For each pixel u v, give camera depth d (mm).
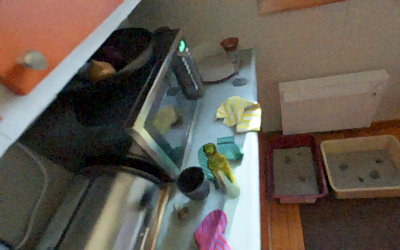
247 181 655
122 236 503
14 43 293
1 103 287
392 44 1124
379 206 1289
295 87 1267
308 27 1068
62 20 365
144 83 590
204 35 1115
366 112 1395
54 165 641
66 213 497
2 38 280
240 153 706
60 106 599
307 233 1272
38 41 323
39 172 600
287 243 1266
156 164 602
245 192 634
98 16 444
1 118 270
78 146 539
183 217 604
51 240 460
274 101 1461
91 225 484
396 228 1200
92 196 524
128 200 547
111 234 490
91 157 582
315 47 1149
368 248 1166
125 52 715
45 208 605
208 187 608
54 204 630
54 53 345
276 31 1088
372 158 1450
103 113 536
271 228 1337
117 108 538
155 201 616
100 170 572
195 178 647
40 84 338
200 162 734
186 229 597
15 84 289
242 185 650
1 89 289
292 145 1610
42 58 302
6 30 285
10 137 293
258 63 1235
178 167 669
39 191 595
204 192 592
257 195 629
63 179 663
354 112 1398
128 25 1052
